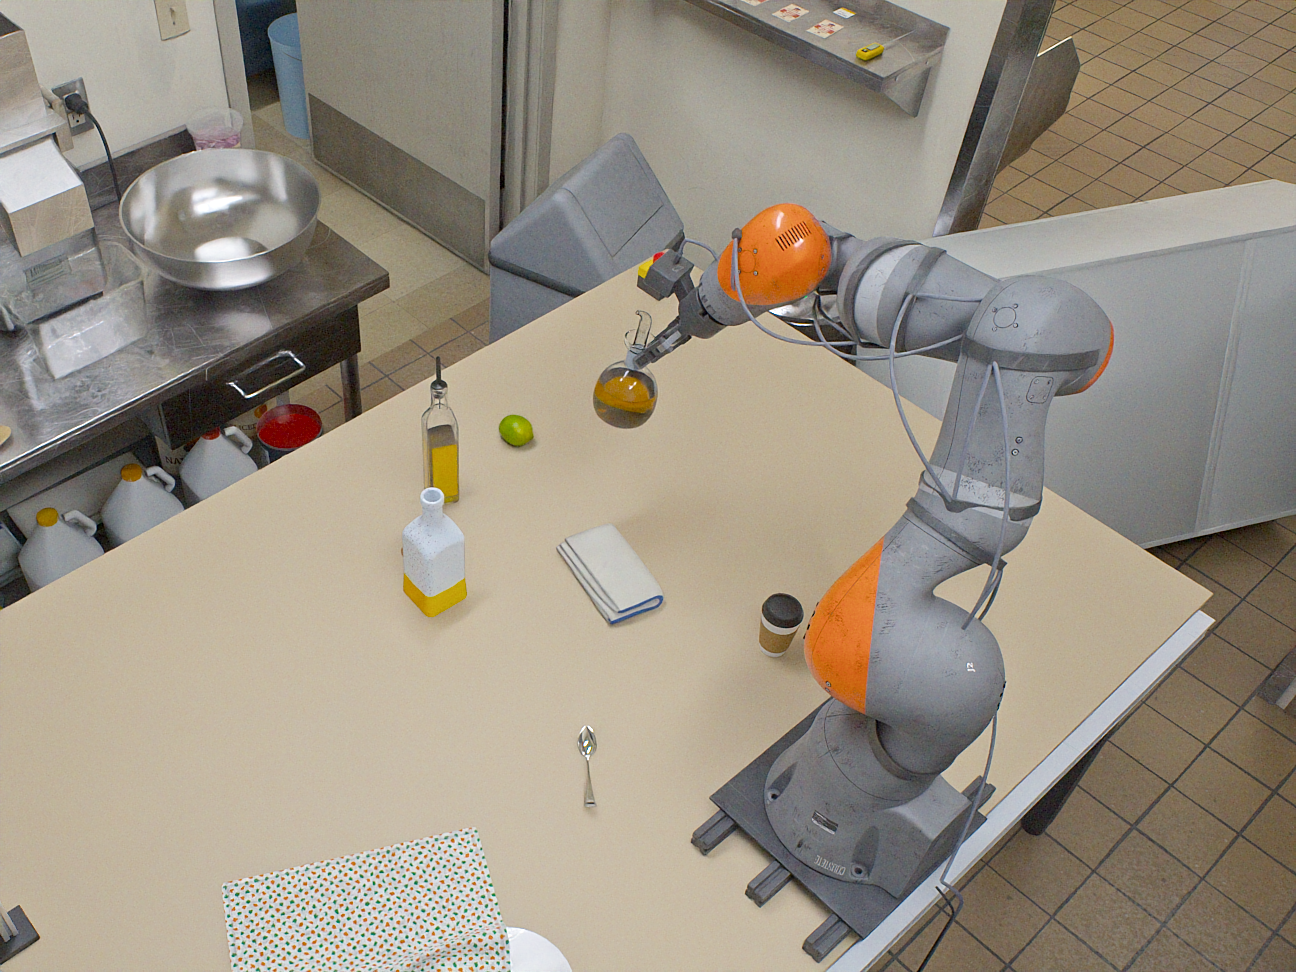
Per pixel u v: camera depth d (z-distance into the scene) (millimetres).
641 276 2730
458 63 3659
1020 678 2067
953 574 1536
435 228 4171
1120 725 2954
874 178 3146
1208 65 5029
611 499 2334
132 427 3256
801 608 2027
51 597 2178
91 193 2745
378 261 4154
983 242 2966
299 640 2117
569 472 2381
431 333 3907
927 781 1670
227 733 1995
